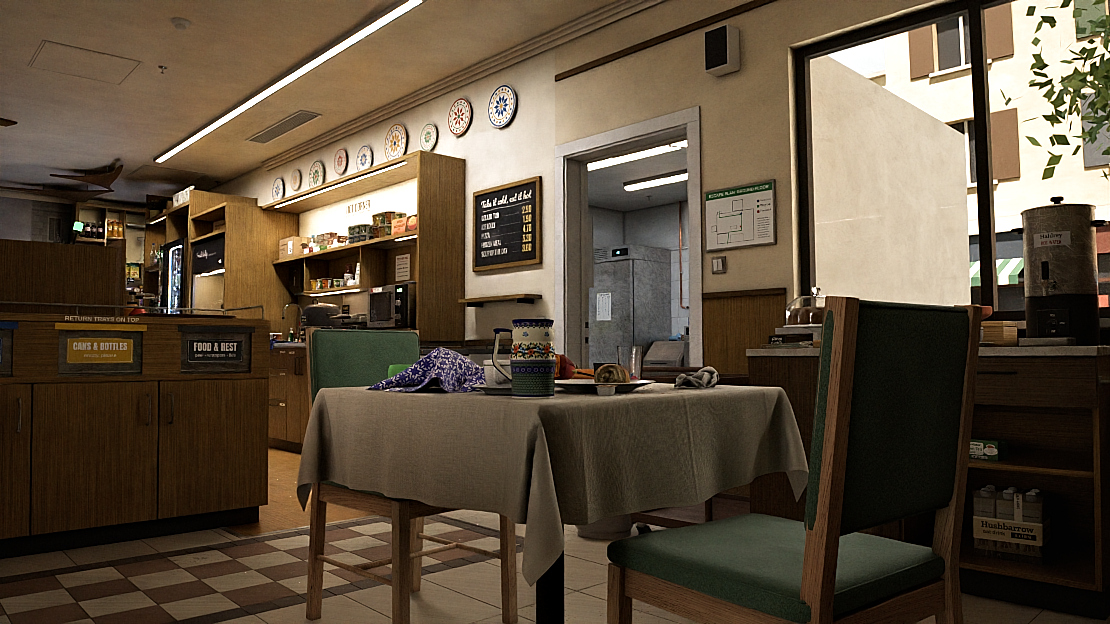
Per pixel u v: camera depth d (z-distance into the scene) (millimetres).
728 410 1691
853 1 3487
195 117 6634
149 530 3377
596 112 4675
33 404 3029
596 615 2408
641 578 1391
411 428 1580
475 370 1795
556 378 2150
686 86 4179
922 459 1233
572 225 4873
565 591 2655
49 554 3070
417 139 6124
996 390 2458
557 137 4923
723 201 3967
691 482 1556
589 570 2912
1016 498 2531
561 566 1839
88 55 5174
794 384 2992
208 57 5277
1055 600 2365
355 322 5803
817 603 1083
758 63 3850
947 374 1258
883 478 1168
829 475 1075
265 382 3709
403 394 1621
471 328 5518
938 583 1305
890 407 1155
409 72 5627
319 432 1857
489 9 4589
